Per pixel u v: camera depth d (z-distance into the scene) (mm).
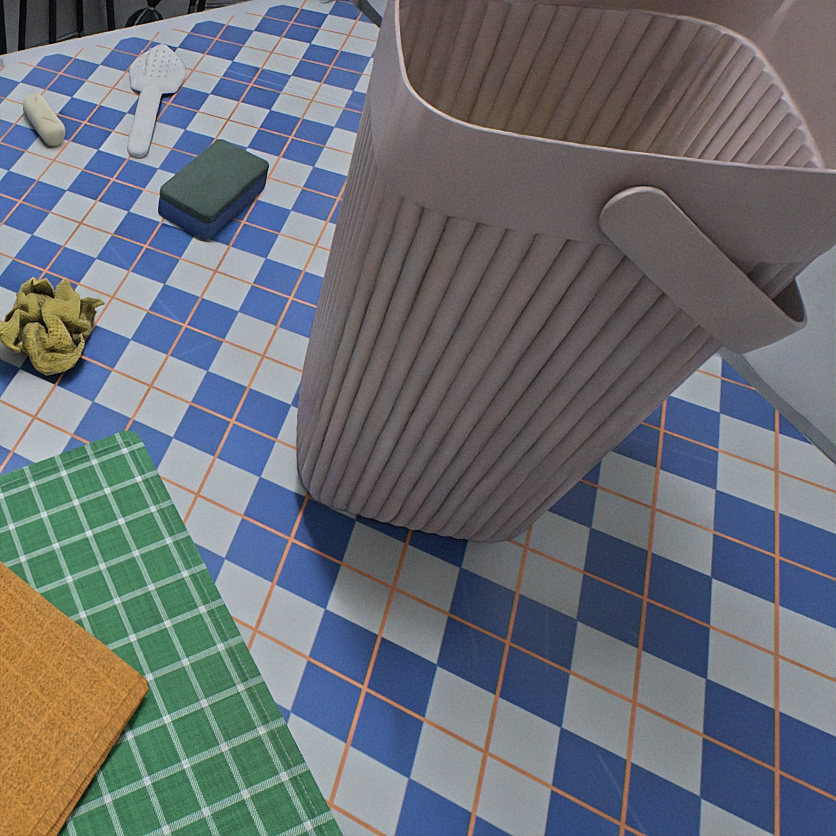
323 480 531
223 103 878
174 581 539
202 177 757
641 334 355
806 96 360
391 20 373
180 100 888
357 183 414
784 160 364
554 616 508
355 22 961
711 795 442
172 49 954
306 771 462
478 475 463
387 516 525
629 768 453
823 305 556
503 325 374
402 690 488
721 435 579
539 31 446
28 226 777
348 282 420
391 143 349
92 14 2332
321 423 498
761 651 486
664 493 554
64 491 588
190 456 602
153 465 596
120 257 741
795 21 373
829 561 517
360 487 514
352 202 423
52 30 1986
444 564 535
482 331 385
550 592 518
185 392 639
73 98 906
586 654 492
